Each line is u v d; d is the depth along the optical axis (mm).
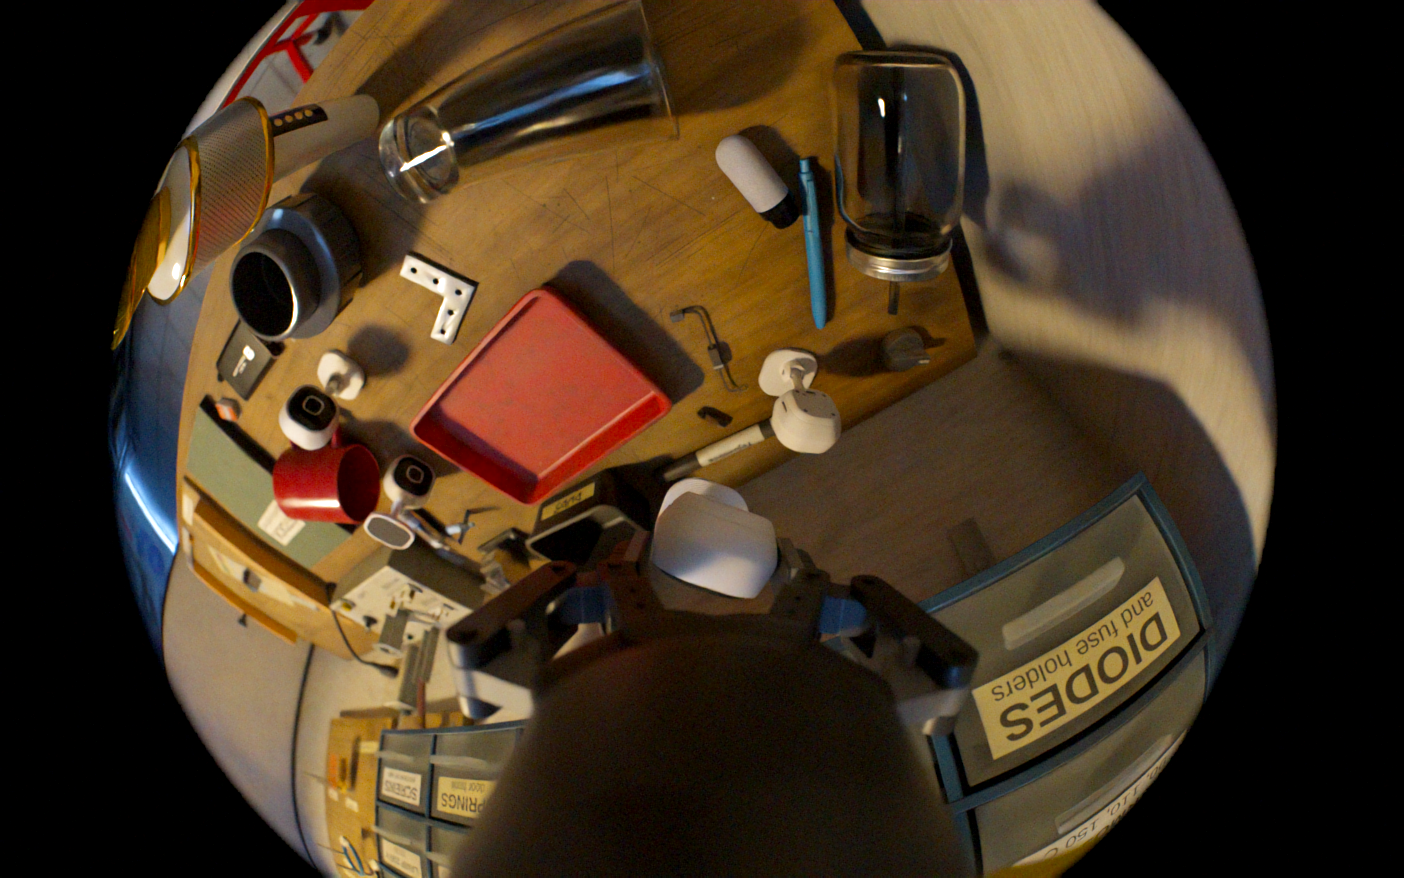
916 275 259
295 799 628
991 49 145
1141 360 173
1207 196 59
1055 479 291
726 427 432
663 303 342
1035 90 138
